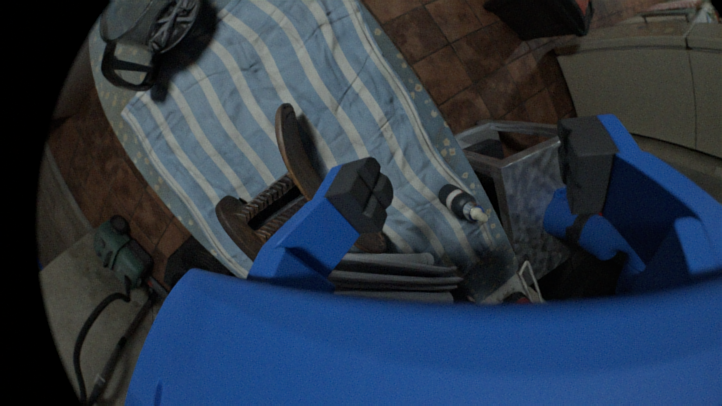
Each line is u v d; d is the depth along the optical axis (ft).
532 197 2.095
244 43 0.624
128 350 1.948
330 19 0.689
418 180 1.068
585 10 2.021
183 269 2.532
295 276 0.183
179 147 0.688
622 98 2.963
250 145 0.802
